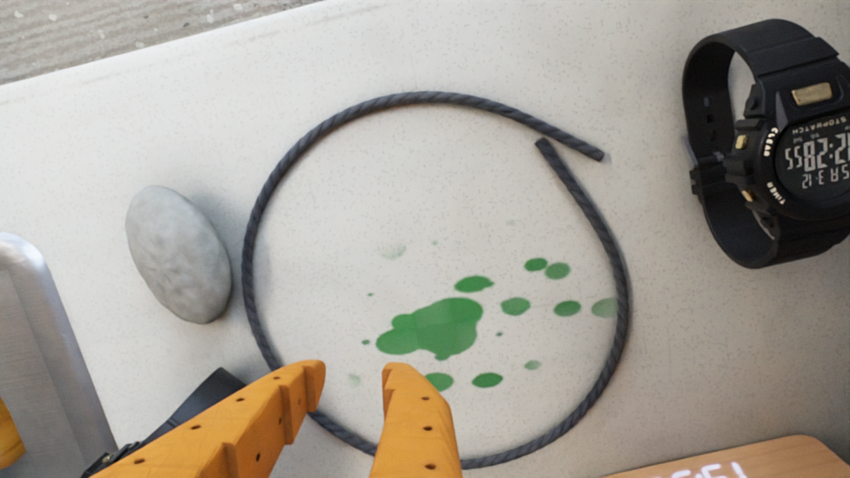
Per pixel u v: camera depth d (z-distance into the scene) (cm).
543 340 19.6
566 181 17.7
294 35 17.6
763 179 12.1
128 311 20.6
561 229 18.5
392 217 18.9
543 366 19.8
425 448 7.2
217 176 19.0
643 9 16.6
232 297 20.1
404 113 18.0
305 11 17.4
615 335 19.0
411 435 7.5
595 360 19.6
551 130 17.3
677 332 19.1
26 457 42.4
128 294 20.4
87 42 108.0
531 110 17.6
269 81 18.0
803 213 12.2
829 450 18.4
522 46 17.2
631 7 16.6
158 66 18.2
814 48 12.1
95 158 19.2
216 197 19.2
